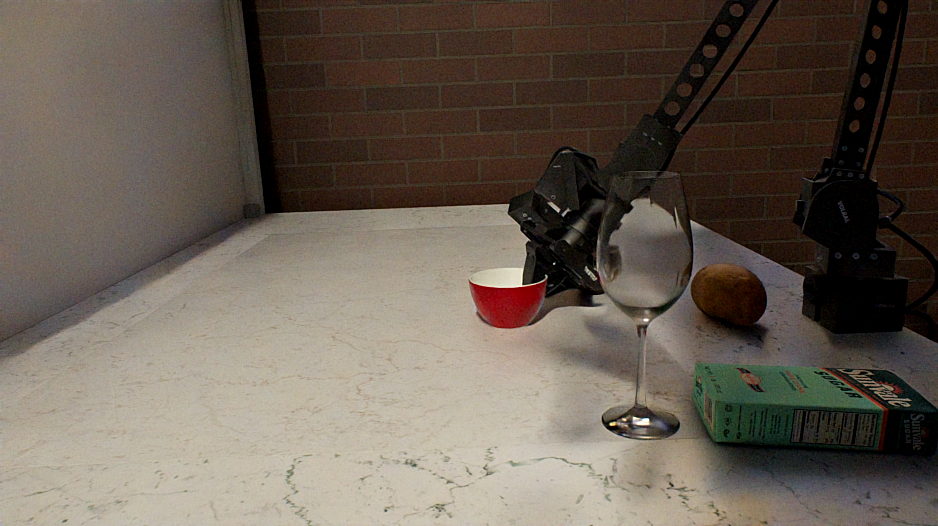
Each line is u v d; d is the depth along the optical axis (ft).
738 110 6.728
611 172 2.856
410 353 2.665
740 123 6.759
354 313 3.218
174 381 2.475
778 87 6.683
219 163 5.749
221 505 1.682
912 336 2.650
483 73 6.598
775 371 2.003
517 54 6.562
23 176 3.203
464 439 1.962
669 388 2.253
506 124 6.718
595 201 2.952
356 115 6.670
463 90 6.632
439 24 6.483
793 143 6.816
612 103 6.689
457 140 6.746
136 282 4.001
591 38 6.540
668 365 2.448
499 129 6.728
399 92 6.625
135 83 4.333
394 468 1.823
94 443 2.025
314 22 6.458
